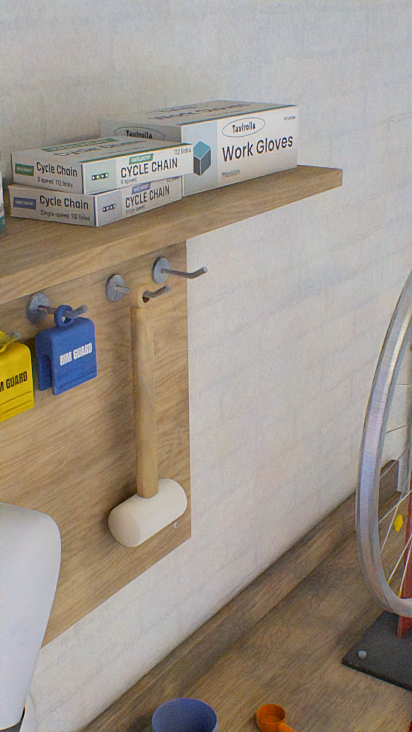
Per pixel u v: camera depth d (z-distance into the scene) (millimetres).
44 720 1267
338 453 1869
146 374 1181
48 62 1041
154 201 930
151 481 1235
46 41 1032
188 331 1364
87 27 1079
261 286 1505
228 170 1033
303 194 1059
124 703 1386
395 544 1905
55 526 600
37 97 1038
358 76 1631
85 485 1207
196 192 998
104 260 805
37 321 1072
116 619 1358
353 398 1876
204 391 1429
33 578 570
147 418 1201
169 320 1285
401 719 1449
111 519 1230
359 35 1606
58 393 1049
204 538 1514
